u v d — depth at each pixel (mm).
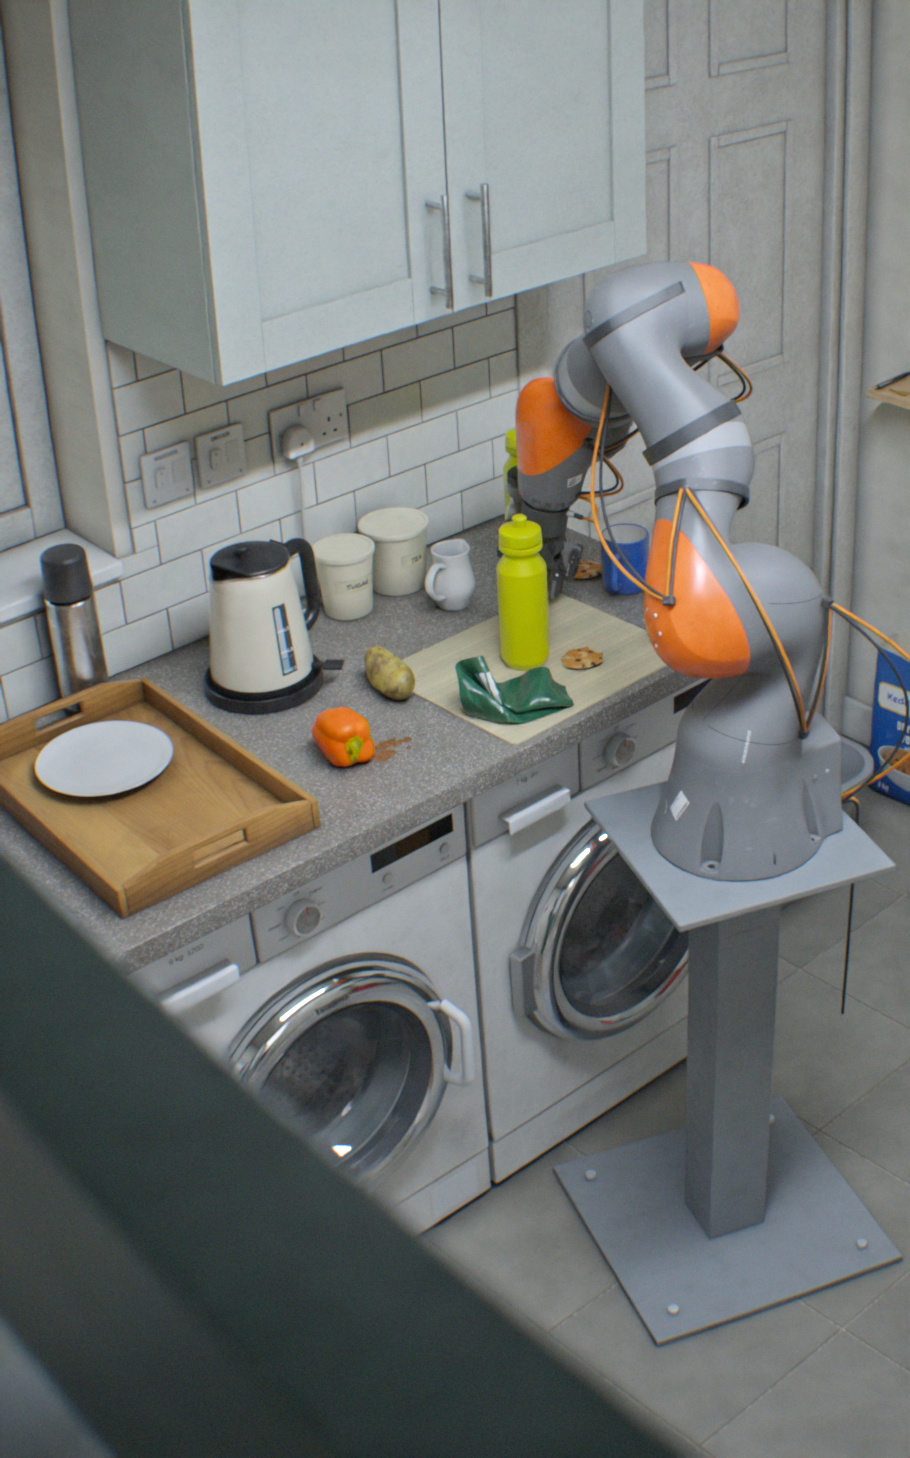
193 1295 271
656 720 2890
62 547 2592
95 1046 324
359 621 2937
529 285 2705
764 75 3431
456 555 2972
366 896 2553
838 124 3594
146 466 2691
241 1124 306
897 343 3807
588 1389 255
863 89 3584
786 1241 2901
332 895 2504
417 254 2532
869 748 4086
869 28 3532
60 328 2610
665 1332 2732
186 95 2198
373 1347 262
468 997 2799
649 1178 3041
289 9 2242
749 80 3406
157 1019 331
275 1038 2460
